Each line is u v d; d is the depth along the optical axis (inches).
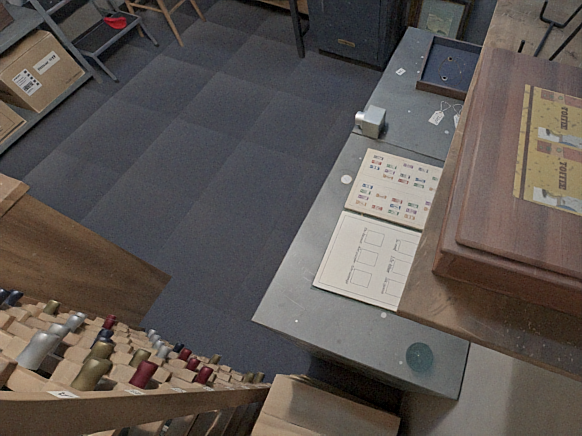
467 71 44.64
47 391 13.96
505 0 18.43
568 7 18.57
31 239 39.79
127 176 77.68
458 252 8.44
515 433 16.06
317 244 31.49
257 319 27.89
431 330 28.51
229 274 68.49
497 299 10.26
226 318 64.37
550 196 9.16
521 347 9.63
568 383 13.32
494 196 9.03
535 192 9.18
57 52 79.59
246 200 76.95
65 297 46.53
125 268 55.10
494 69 11.58
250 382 47.23
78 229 45.07
